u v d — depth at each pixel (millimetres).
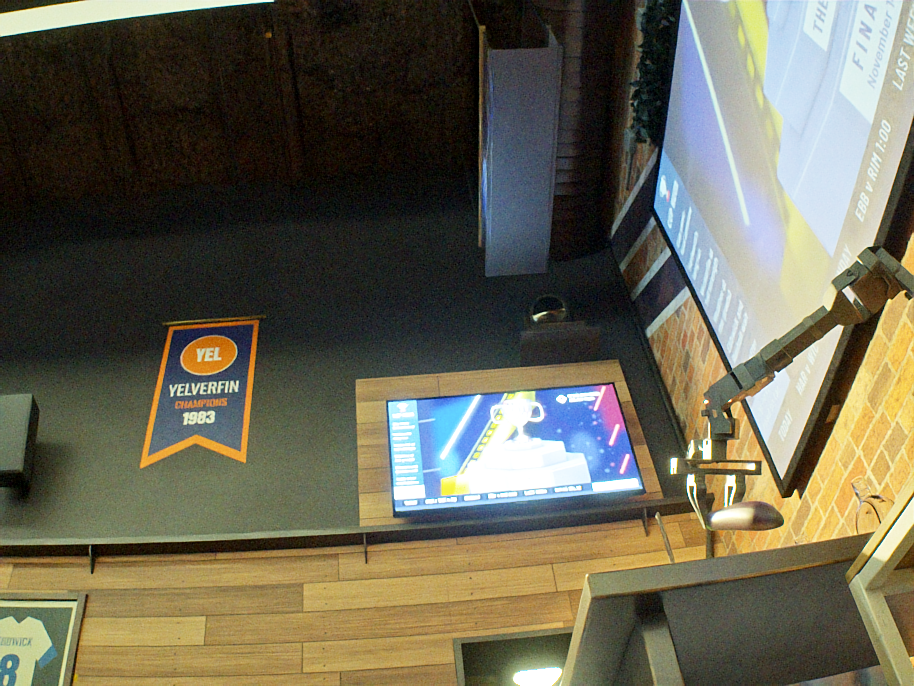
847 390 2398
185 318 4809
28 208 5805
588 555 3509
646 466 3793
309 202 5659
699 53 3201
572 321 4408
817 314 1271
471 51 5300
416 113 5632
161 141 5620
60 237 5499
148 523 3731
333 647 3230
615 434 3793
